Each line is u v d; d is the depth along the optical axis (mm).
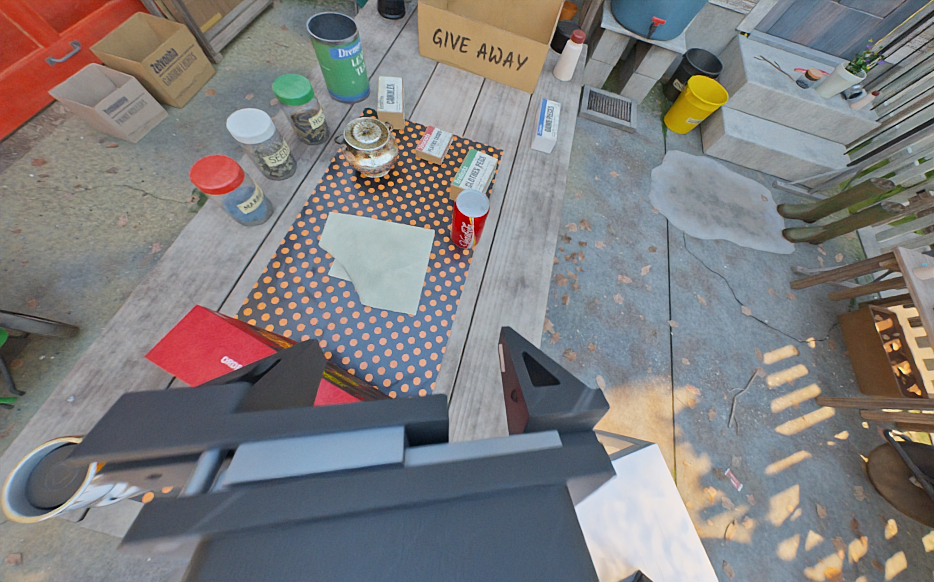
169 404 71
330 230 562
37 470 246
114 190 1361
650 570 510
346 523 57
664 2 1600
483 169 610
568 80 855
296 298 505
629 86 2086
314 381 118
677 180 1922
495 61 760
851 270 1463
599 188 1800
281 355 106
